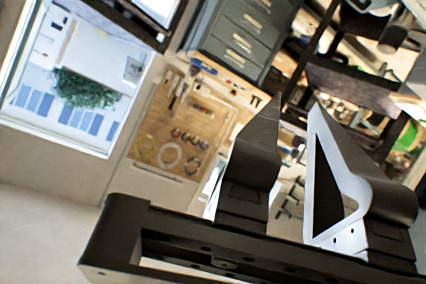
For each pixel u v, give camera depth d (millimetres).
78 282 1736
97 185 2670
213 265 108
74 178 2573
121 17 1200
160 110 2639
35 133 2375
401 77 2780
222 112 2876
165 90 2596
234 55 2075
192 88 2661
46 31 5254
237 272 108
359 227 104
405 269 96
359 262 98
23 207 2177
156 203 2958
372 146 1591
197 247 92
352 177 114
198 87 2625
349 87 1734
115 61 7952
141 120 2623
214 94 2782
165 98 2620
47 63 5422
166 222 89
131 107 2553
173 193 2993
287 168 3454
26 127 2409
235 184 101
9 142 2294
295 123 1643
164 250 108
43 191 2512
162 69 2544
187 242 90
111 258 80
